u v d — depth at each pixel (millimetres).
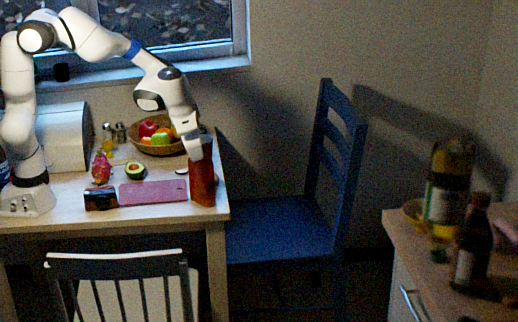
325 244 2281
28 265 3113
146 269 1727
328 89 2282
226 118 2607
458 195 1334
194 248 2946
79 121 2462
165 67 1895
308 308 2367
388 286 2682
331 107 2281
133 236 2959
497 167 2327
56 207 2259
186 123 1904
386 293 2649
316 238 2319
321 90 2330
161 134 2398
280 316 2635
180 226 2152
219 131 2639
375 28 2352
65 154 2439
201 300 2797
